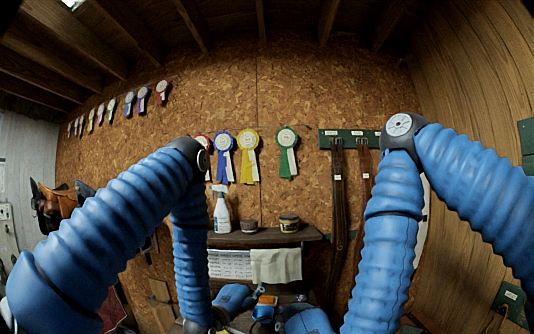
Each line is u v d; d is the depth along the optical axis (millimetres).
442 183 146
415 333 481
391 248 165
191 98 961
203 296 303
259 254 733
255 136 891
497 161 77
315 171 921
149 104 973
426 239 875
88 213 118
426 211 810
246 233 775
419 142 178
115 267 127
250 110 945
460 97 527
